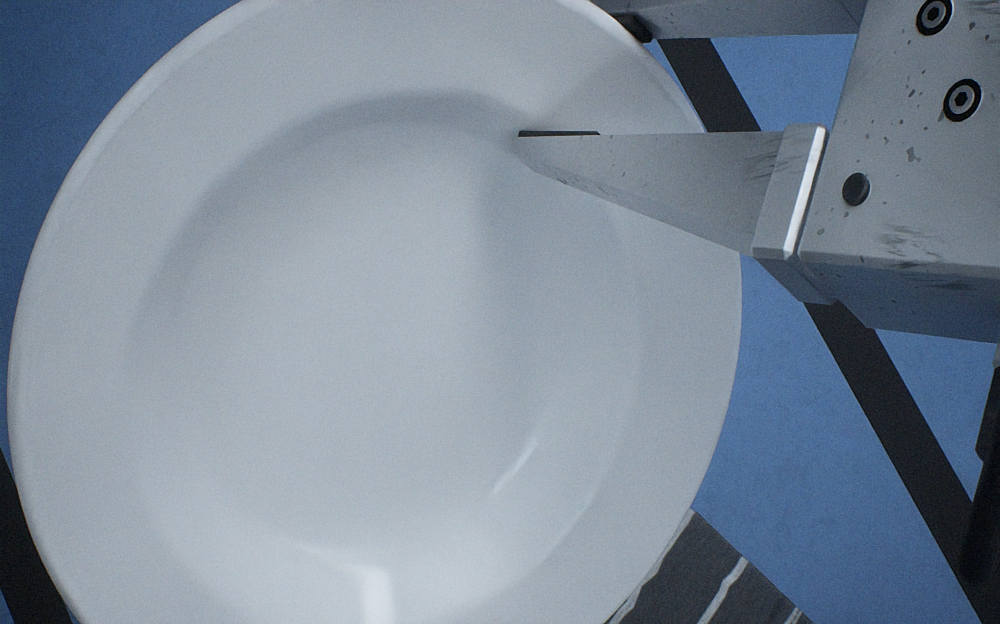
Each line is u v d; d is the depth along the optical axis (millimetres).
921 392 674
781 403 673
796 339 680
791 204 318
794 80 707
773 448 669
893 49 307
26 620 654
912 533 660
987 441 273
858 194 298
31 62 711
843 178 304
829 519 662
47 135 703
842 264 298
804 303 683
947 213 283
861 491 664
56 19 716
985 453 274
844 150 307
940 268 281
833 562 658
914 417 671
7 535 662
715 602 649
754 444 669
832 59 710
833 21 350
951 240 280
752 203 330
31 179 698
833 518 662
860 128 306
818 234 304
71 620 654
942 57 297
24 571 658
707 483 666
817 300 330
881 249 291
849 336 680
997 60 287
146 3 718
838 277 306
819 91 706
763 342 680
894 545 659
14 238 692
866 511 663
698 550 654
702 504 664
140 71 710
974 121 286
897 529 661
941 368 677
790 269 320
